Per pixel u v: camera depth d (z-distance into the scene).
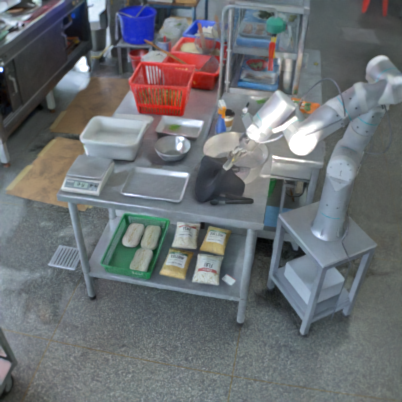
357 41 5.411
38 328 2.338
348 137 1.861
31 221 2.939
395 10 6.473
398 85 1.568
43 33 3.539
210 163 1.978
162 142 2.229
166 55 3.084
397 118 4.035
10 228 2.886
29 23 3.394
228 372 2.184
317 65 3.188
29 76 3.446
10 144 3.597
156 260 2.325
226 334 2.345
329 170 1.877
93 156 2.182
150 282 2.307
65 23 4.395
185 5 4.413
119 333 2.335
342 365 2.214
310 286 2.266
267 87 2.803
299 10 2.434
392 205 3.130
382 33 5.678
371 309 2.470
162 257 2.436
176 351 2.265
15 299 2.471
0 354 2.025
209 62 2.817
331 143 3.689
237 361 2.229
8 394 2.055
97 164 2.061
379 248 2.819
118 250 2.462
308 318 2.227
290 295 2.369
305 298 2.302
